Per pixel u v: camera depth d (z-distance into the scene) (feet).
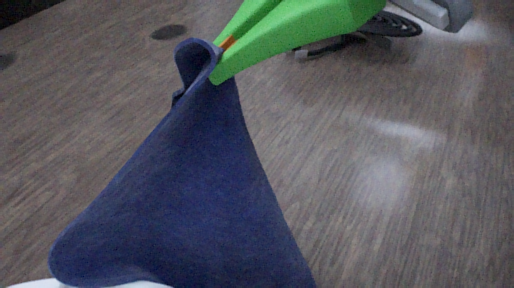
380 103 2.479
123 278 1.291
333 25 1.140
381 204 1.891
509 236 1.806
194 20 3.084
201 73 1.108
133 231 1.314
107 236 1.293
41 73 2.444
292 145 2.141
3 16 2.779
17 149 1.969
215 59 1.065
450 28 1.076
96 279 1.282
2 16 2.773
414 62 2.880
